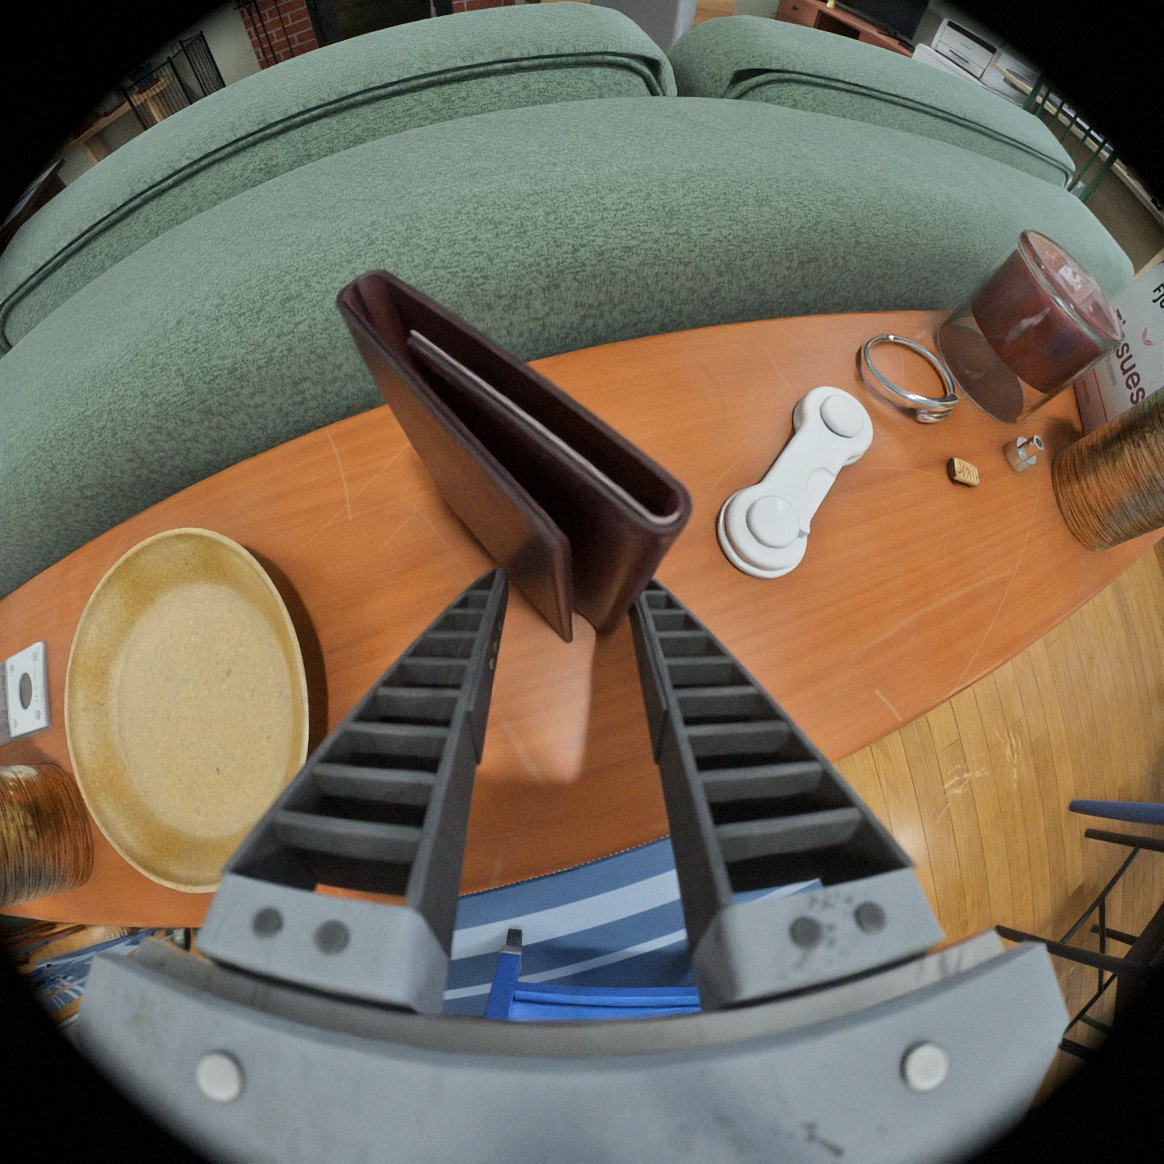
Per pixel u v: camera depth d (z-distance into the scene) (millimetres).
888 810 835
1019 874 790
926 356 218
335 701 169
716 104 190
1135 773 845
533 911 773
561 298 193
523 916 770
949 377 212
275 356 167
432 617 178
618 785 166
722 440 200
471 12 148
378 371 92
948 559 192
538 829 162
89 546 178
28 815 110
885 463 202
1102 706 894
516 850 160
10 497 140
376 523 186
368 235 153
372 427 196
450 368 78
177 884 124
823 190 176
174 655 165
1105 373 196
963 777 852
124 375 142
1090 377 212
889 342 221
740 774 74
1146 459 137
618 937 766
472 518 137
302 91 137
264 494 187
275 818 60
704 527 190
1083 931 731
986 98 192
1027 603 189
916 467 202
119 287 150
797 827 63
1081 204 240
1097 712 890
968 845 814
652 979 744
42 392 135
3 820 94
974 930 760
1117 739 871
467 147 168
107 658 157
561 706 172
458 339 85
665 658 105
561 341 220
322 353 174
